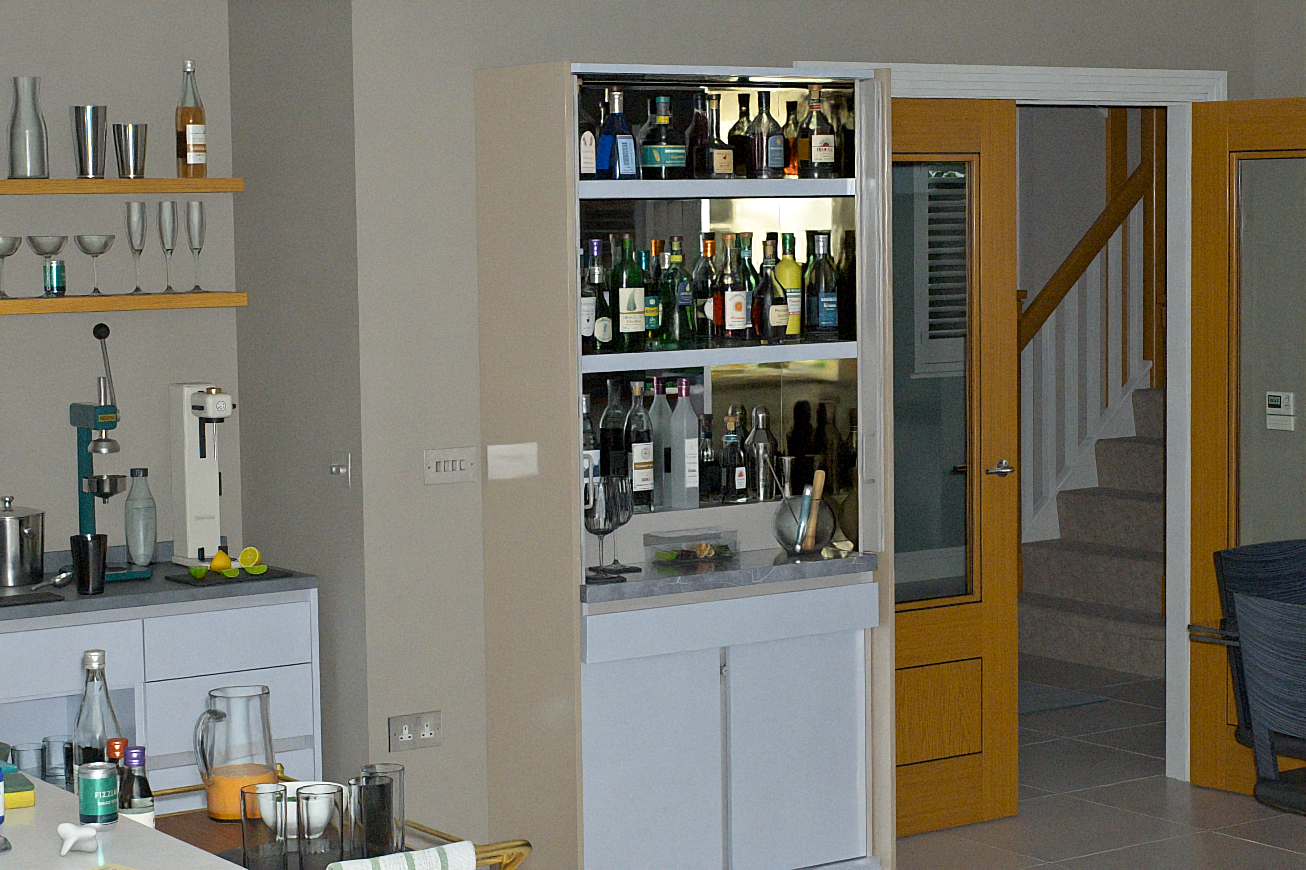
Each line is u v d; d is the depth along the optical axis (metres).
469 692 6.664
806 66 7.114
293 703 6.576
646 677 6.550
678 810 6.630
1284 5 8.000
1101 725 9.081
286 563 6.813
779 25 7.085
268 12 6.714
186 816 4.357
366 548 6.474
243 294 6.752
